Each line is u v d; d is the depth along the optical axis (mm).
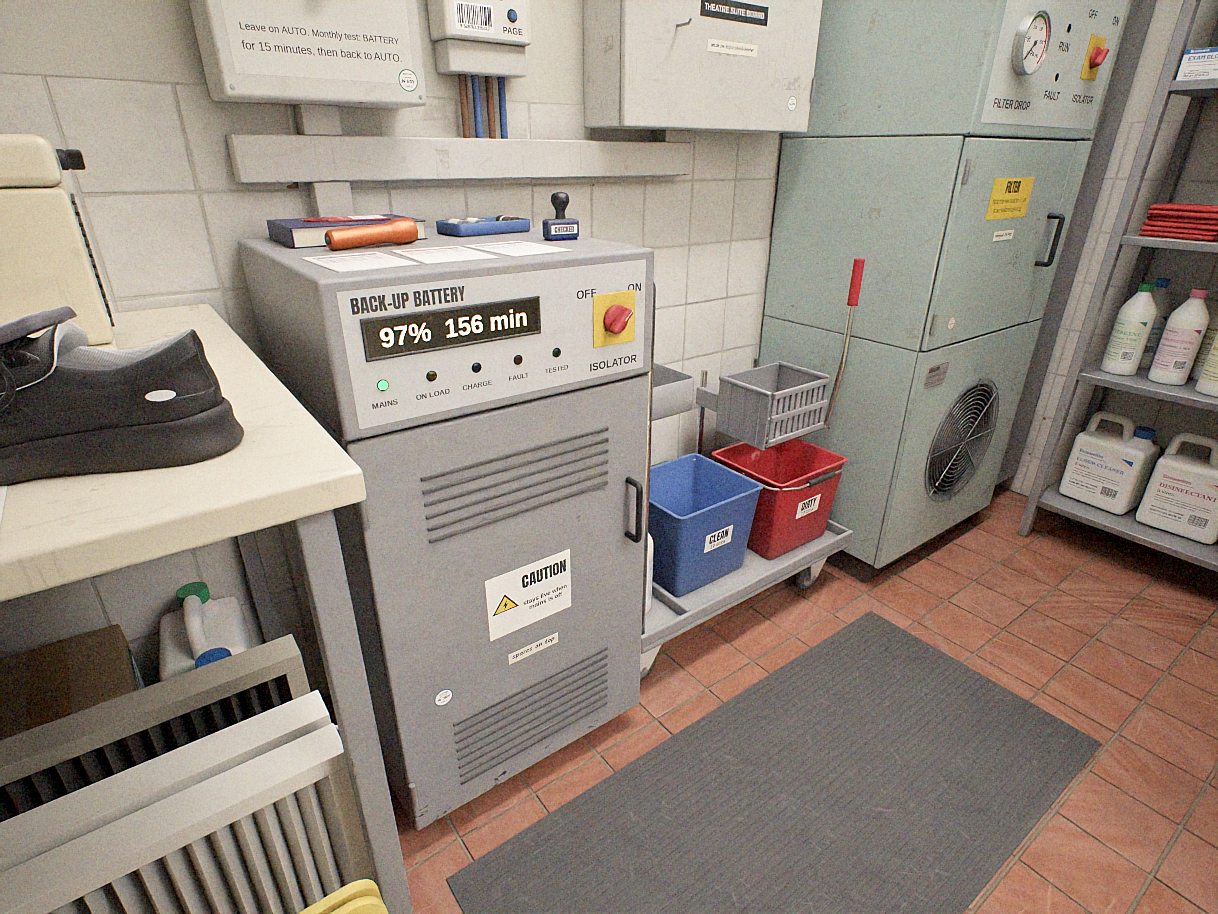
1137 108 1906
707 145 1624
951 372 1704
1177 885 1132
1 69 879
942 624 1758
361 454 845
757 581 1622
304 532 537
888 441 1722
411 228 1016
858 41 1523
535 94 1324
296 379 975
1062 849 1190
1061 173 1690
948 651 1663
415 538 936
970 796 1283
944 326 1599
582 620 1209
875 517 1813
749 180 1749
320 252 946
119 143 974
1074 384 1937
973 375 1788
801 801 1271
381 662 999
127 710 743
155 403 515
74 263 713
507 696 1159
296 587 1381
